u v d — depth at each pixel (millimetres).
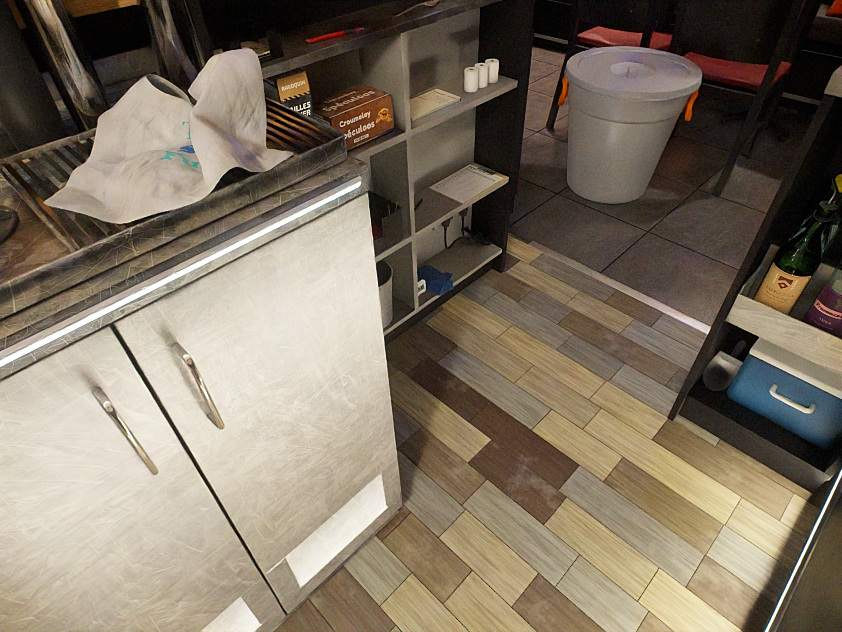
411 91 1523
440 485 1454
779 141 2837
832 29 2775
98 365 584
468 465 1496
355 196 739
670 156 2754
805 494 1408
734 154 2363
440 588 1263
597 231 2292
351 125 1254
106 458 651
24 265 573
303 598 1232
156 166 630
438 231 1945
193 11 874
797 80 3004
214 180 574
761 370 1376
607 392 1667
